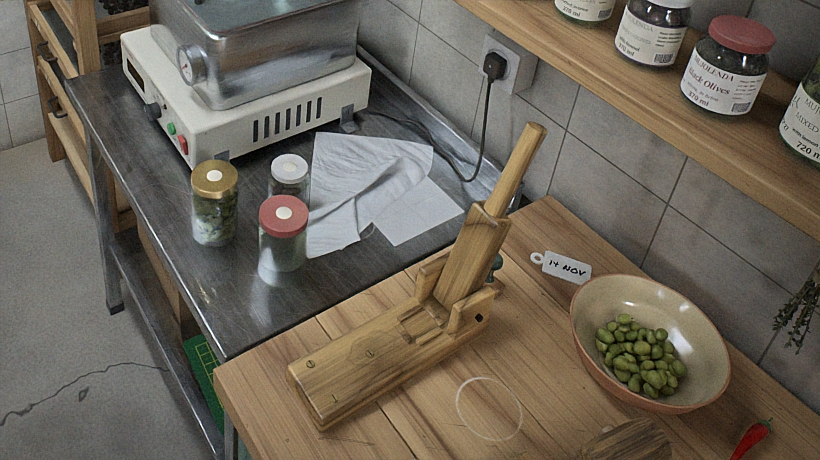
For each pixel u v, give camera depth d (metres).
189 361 1.668
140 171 1.458
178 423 1.830
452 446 0.967
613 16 1.067
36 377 1.917
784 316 0.958
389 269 1.279
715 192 1.088
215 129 1.404
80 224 2.359
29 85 2.565
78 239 2.307
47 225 2.350
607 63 0.964
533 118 1.371
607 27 1.040
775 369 1.074
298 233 1.179
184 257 1.284
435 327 1.078
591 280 1.117
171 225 1.344
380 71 1.680
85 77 1.711
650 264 1.221
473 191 1.448
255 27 1.375
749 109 0.860
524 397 1.028
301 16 1.422
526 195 1.437
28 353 1.973
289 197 1.230
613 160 1.235
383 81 1.678
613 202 1.257
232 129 1.429
